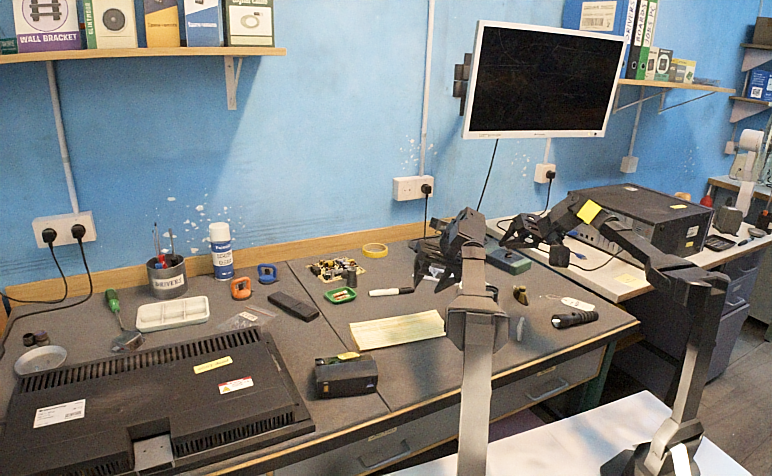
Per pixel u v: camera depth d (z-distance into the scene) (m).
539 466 0.880
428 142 1.644
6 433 0.676
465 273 0.832
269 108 1.336
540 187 2.007
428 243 1.019
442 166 1.712
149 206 1.273
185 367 0.880
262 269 1.437
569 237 1.750
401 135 1.580
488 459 0.895
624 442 0.938
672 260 0.765
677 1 2.016
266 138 1.364
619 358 2.297
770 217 1.856
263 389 0.834
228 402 0.798
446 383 0.971
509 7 1.598
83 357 0.982
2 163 1.052
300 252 1.529
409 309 1.247
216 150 1.308
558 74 1.246
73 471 0.646
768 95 2.390
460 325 0.702
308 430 0.822
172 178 1.277
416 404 0.925
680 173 2.532
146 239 1.301
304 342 1.087
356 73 1.424
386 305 1.262
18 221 1.116
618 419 1.003
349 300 1.271
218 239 1.303
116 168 1.195
